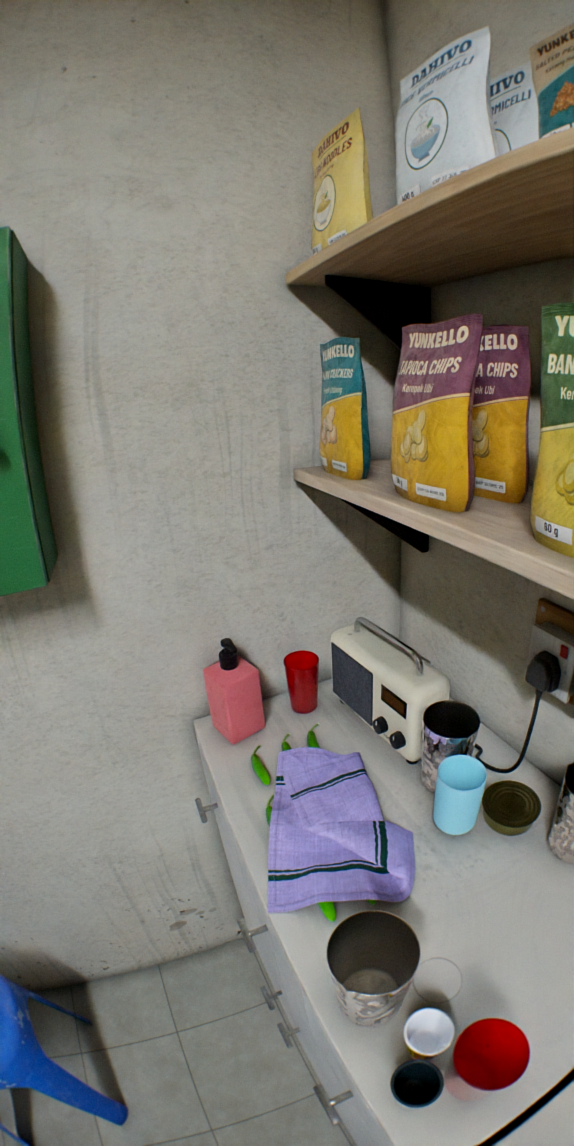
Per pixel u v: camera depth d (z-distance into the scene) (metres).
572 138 0.222
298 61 0.568
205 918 1.080
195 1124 0.624
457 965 0.421
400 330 0.740
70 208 0.520
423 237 0.471
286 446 0.814
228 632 0.868
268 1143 0.597
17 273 0.455
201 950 1.118
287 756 0.753
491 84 0.388
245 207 0.643
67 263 0.551
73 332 0.592
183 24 0.455
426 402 0.491
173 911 1.019
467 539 0.438
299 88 0.593
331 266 0.605
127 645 0.781
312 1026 0.454
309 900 0.506
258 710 0.829
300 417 0.809
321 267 0.608
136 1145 0.535
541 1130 0.220
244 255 0.672
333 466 0.729
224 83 0.538
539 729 0.703
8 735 0.710
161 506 0.742
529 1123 0.231
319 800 0.658
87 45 0.405
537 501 0.389
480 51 0.297
